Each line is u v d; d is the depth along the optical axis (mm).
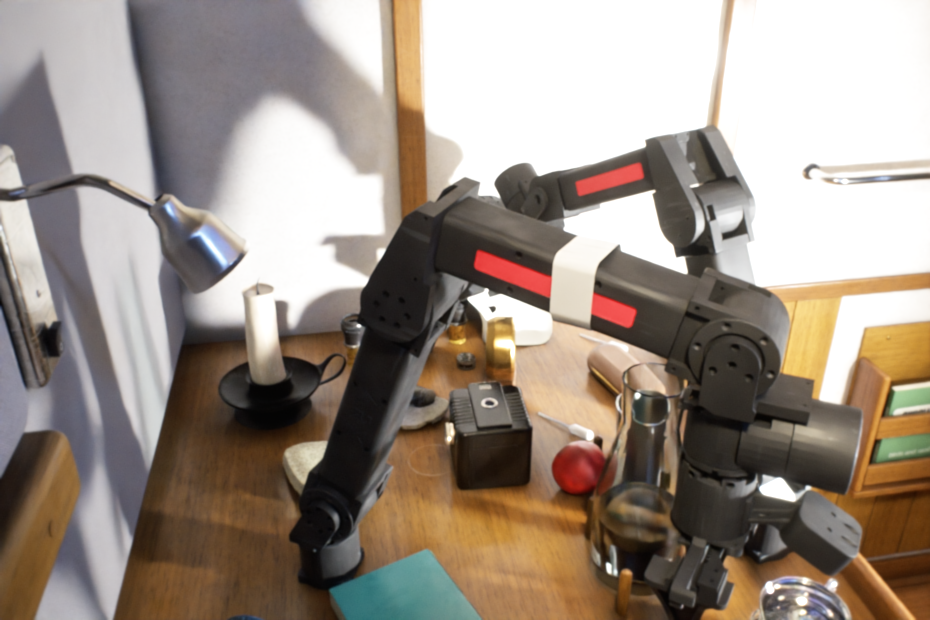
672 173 825
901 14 1267
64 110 755
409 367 682
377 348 681
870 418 1538
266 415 1102
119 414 851
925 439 1608
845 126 1336
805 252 1433
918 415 1547
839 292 1476
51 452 501
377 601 803
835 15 1248
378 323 648
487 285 611
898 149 1374
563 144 1260
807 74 1283
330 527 789
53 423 656
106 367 818
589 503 889
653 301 563
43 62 708
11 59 633
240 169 1185
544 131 1245
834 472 556
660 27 1206
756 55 1253
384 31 1137
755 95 1283
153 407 1006
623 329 581
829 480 561
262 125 1163
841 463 552
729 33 1210
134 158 1020
